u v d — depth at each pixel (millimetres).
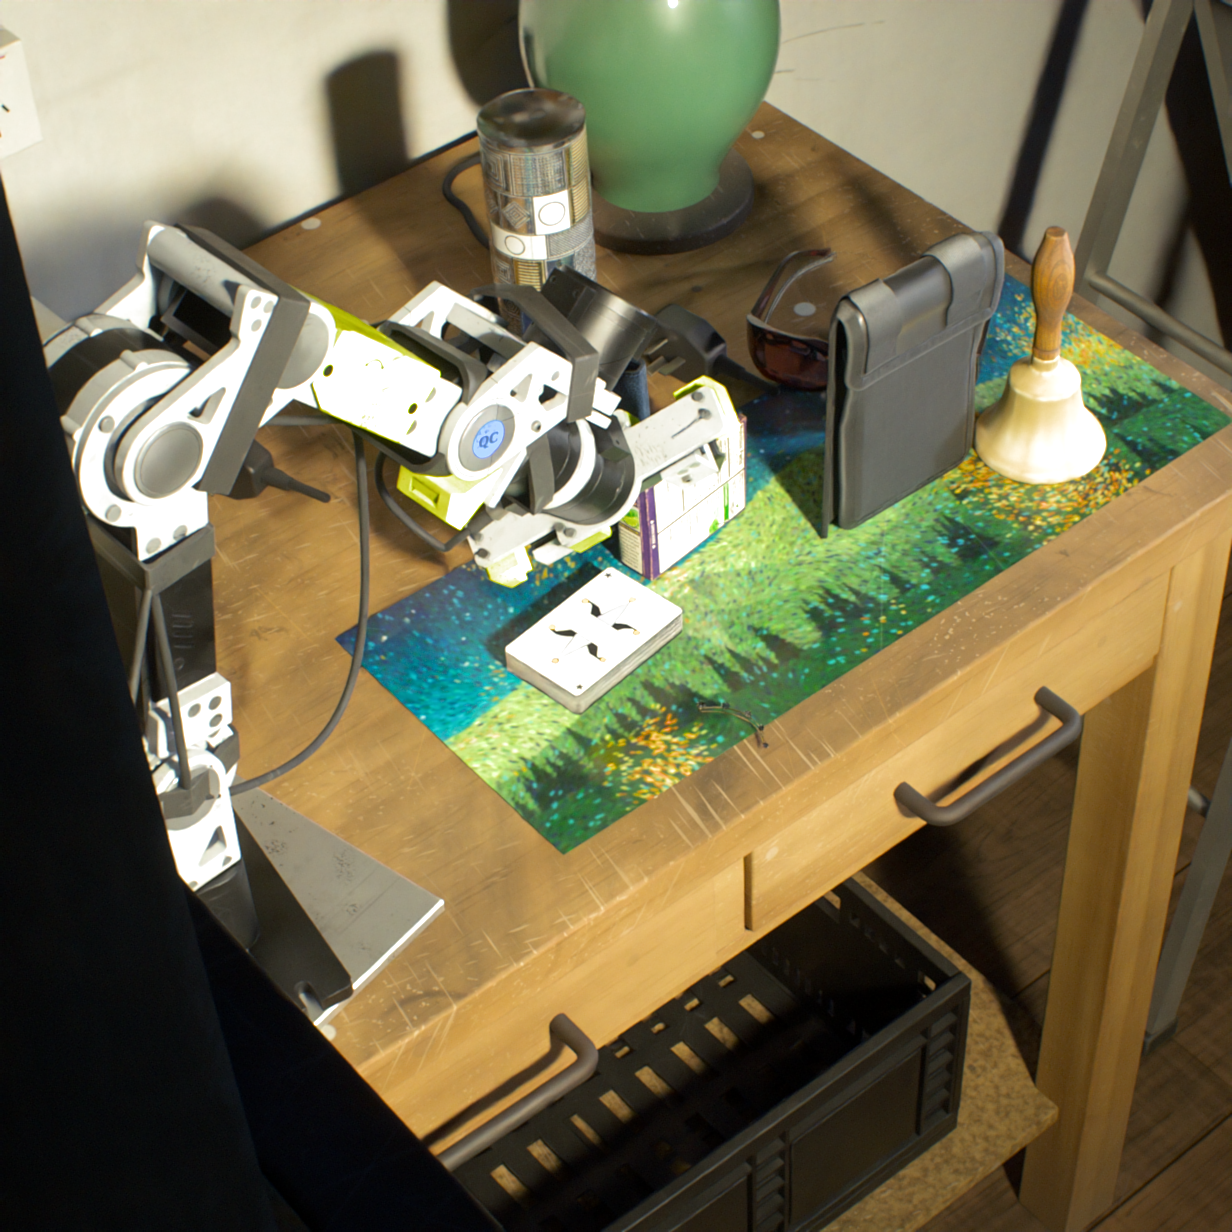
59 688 210
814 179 1783
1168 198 2531
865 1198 2028
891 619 1471
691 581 1500
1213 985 2381
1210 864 2199
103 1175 251
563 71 1622
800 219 1750
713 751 1405
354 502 1564
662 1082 2118
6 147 1559
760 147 1814
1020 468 1546
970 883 2483
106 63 1617
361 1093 412
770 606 1482
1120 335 1647
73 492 201
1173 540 1522
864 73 2117
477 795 1391
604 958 1419
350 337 1140
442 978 1304
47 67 1589
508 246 1546
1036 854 2505
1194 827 2519
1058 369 1527
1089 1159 2110
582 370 1258
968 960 2417
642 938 1434
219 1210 268
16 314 187
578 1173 2046
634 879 1345
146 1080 247
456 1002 1293
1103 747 1773
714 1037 2136
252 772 1410
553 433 1301
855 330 1398
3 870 217
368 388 1167
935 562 1502
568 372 1256
